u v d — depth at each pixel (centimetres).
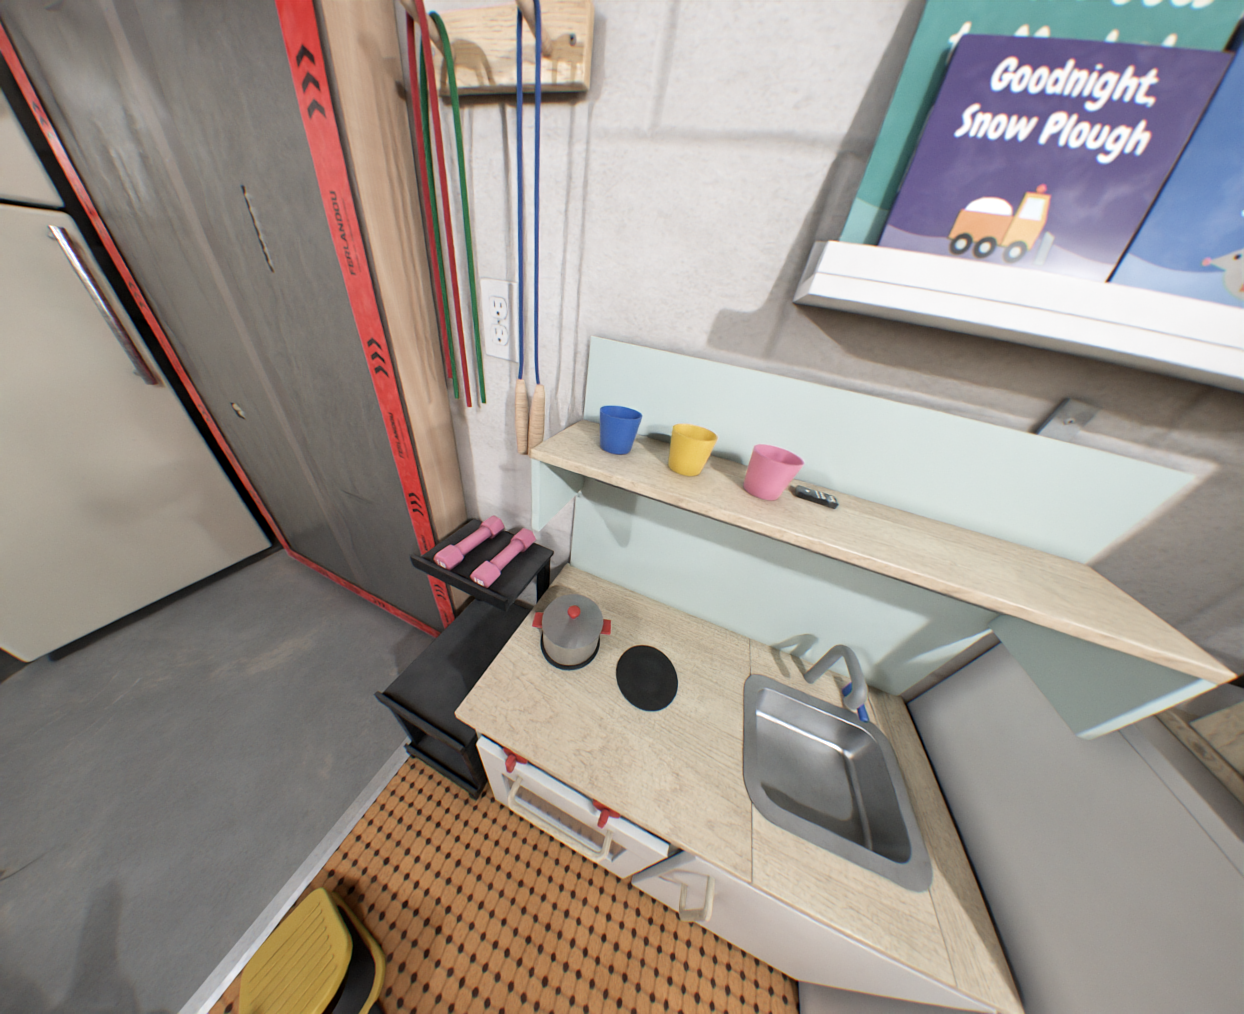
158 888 51.4
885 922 30.7
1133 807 26.0
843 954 33.8
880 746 45.7
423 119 34.7
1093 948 25.0
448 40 29.5
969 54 20.2
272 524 106.5
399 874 58.3
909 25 22.5
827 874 33.4
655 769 39.9
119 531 80.7
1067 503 32.1
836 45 24.3
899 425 34.7
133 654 81.7
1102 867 26.4
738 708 48.0
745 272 34.1
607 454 39.2
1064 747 32.3
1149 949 22.1
